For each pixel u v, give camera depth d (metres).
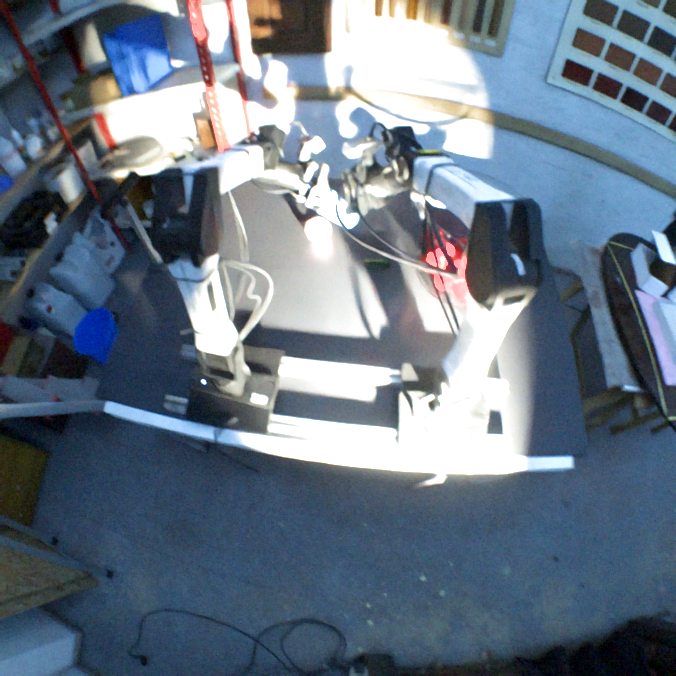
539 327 0.828
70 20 0.627
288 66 1.146
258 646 0.957
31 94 1.065
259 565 1.149
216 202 0.405
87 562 1.060
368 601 1.076
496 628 0.969
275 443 0.688
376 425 0.706
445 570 1.132
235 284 0.889
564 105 1.016
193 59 1.104
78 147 1.369
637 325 0.789
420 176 0.465
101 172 1.398
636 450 1.320
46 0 0.666
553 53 0.833
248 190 1.101
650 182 1.125
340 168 1.634
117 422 1.430
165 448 1.383
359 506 1.285
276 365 0.734
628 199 1.286
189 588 1.070
